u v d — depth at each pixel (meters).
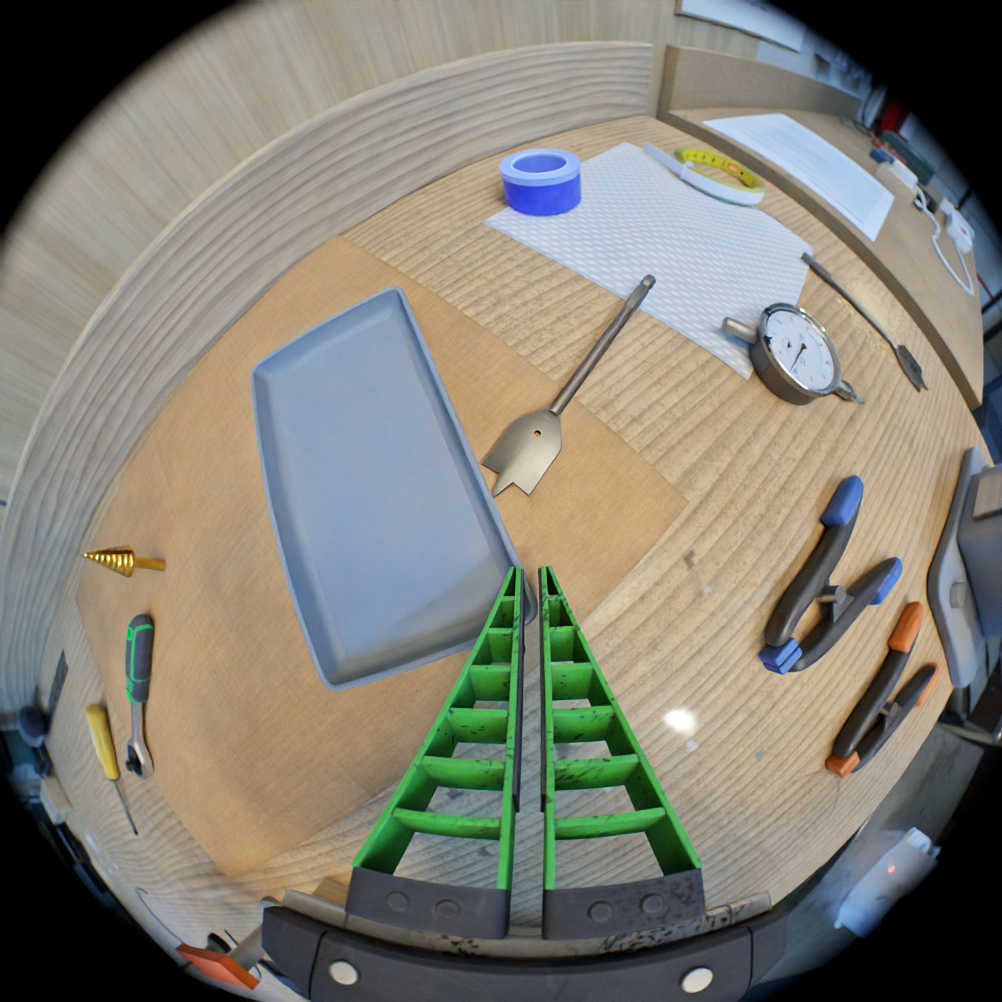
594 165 0.215
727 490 0.160
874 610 0.135
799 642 0.140
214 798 0.146
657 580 0.156
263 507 0.178
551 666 0.097
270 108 0.106
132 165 0.070
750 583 0.150
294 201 0.171
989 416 0.626
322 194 0.180
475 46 0.127
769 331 0.152
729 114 0.242
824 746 0.124
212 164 0.114
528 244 0.199
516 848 0.134
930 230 0.185
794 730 0.130
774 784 0.124
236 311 0.210
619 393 0.174
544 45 0.137
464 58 0.134
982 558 0.093
